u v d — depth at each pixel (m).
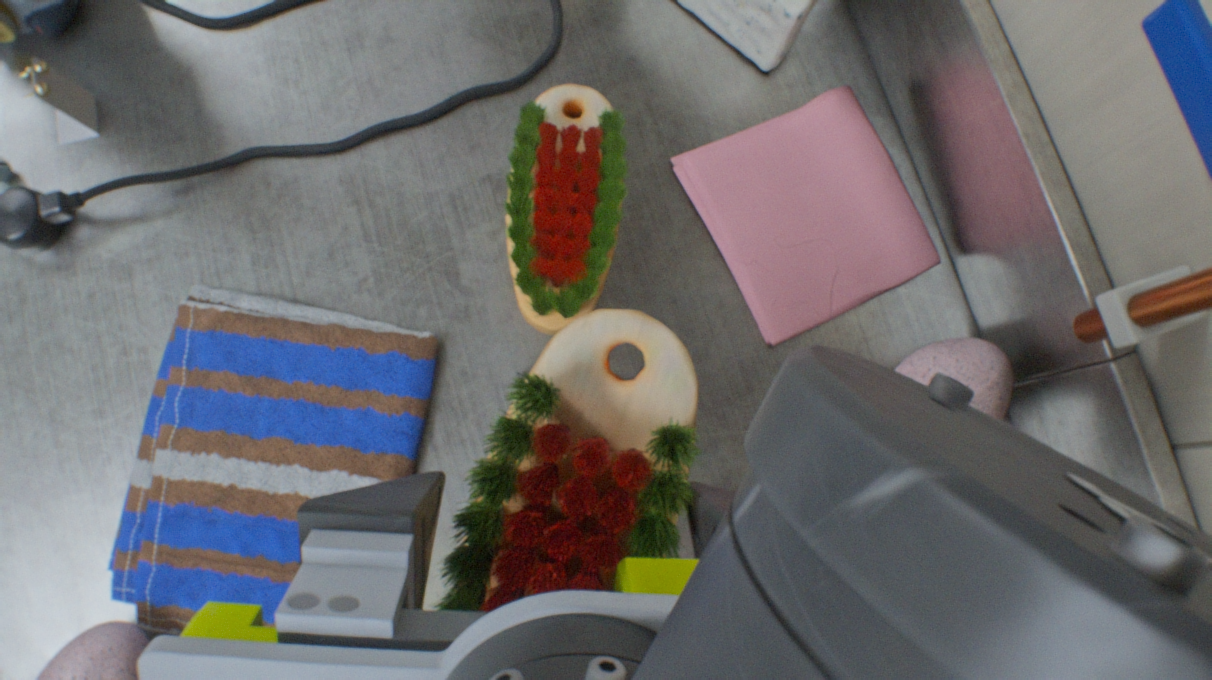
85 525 0.397
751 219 0.450
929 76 0.427
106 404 0.409
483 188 0.447
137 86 0.444
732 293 0.447
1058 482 0.052
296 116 0.447
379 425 0.404
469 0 0.469
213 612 0.162
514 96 0.459
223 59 0.451
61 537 0.394
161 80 0.446
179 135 0.440
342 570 0.164
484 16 0.468
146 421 0.399
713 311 0.444
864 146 0.451
